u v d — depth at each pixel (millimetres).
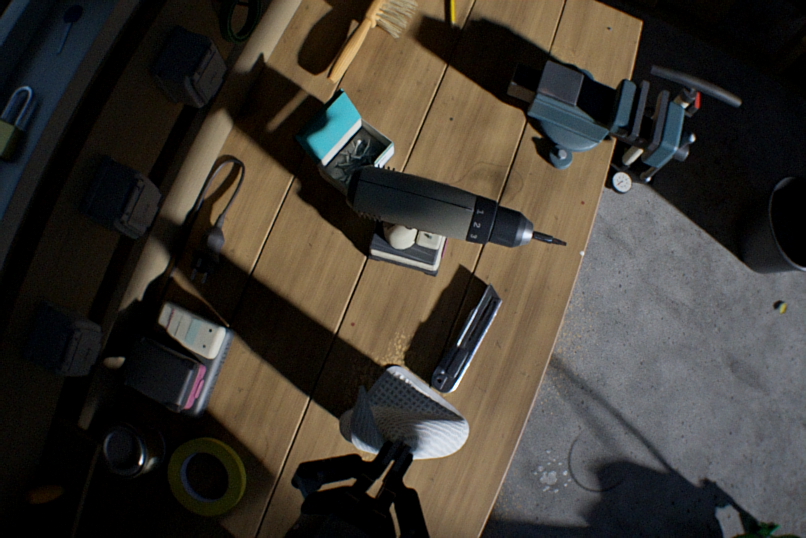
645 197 1817
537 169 912
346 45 924
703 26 1921
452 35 965
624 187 1787
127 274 778
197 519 798
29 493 565
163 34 621
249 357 852
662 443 1646
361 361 851
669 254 1776
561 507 1612
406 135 925
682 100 1332
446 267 880
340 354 853
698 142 1861
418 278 876
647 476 1625
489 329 860
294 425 831
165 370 732
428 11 977
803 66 1829
